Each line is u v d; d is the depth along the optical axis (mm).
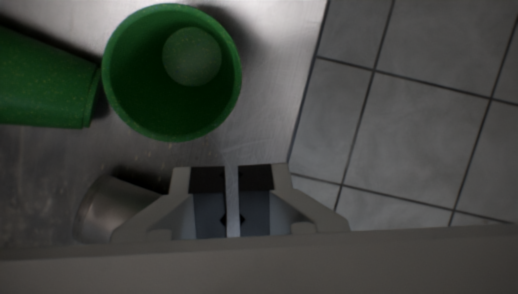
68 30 433
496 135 1393
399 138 1390
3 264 105
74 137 452
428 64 1350
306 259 106
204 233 150
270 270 103
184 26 421
